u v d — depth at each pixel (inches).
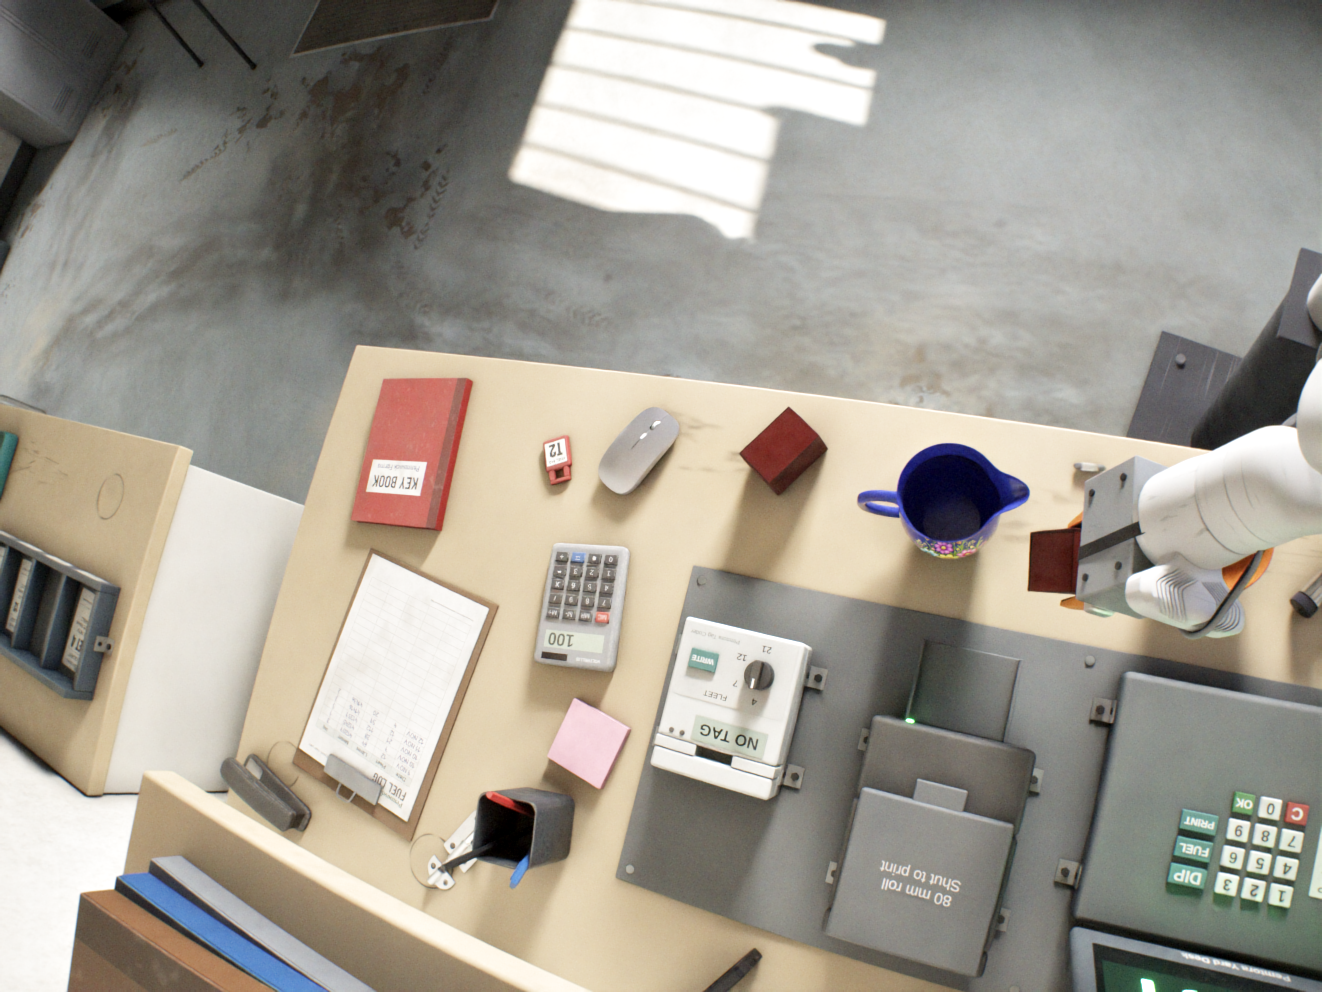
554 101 87.35
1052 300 62.60
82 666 39.88
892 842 26.08
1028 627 31.25
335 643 42.84
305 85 106.87
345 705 41.54
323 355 89.81
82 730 40.49
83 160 130.39
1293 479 16.27
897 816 26.25
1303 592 26.99
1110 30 66.34
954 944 24.51
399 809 38.86
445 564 41.65
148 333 105.12
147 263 110.25
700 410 38.74
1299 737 25.40
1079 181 64.11
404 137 94.99
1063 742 29.59
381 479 43.80
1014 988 27.74
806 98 75.71
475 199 87.49
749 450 35.17
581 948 34.14
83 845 33.50
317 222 96.71
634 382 40.39
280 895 13.66
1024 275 63.92
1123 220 61.98
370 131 97.87
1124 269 61.05
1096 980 23.18
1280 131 58.69
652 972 32.82
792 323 70.16
